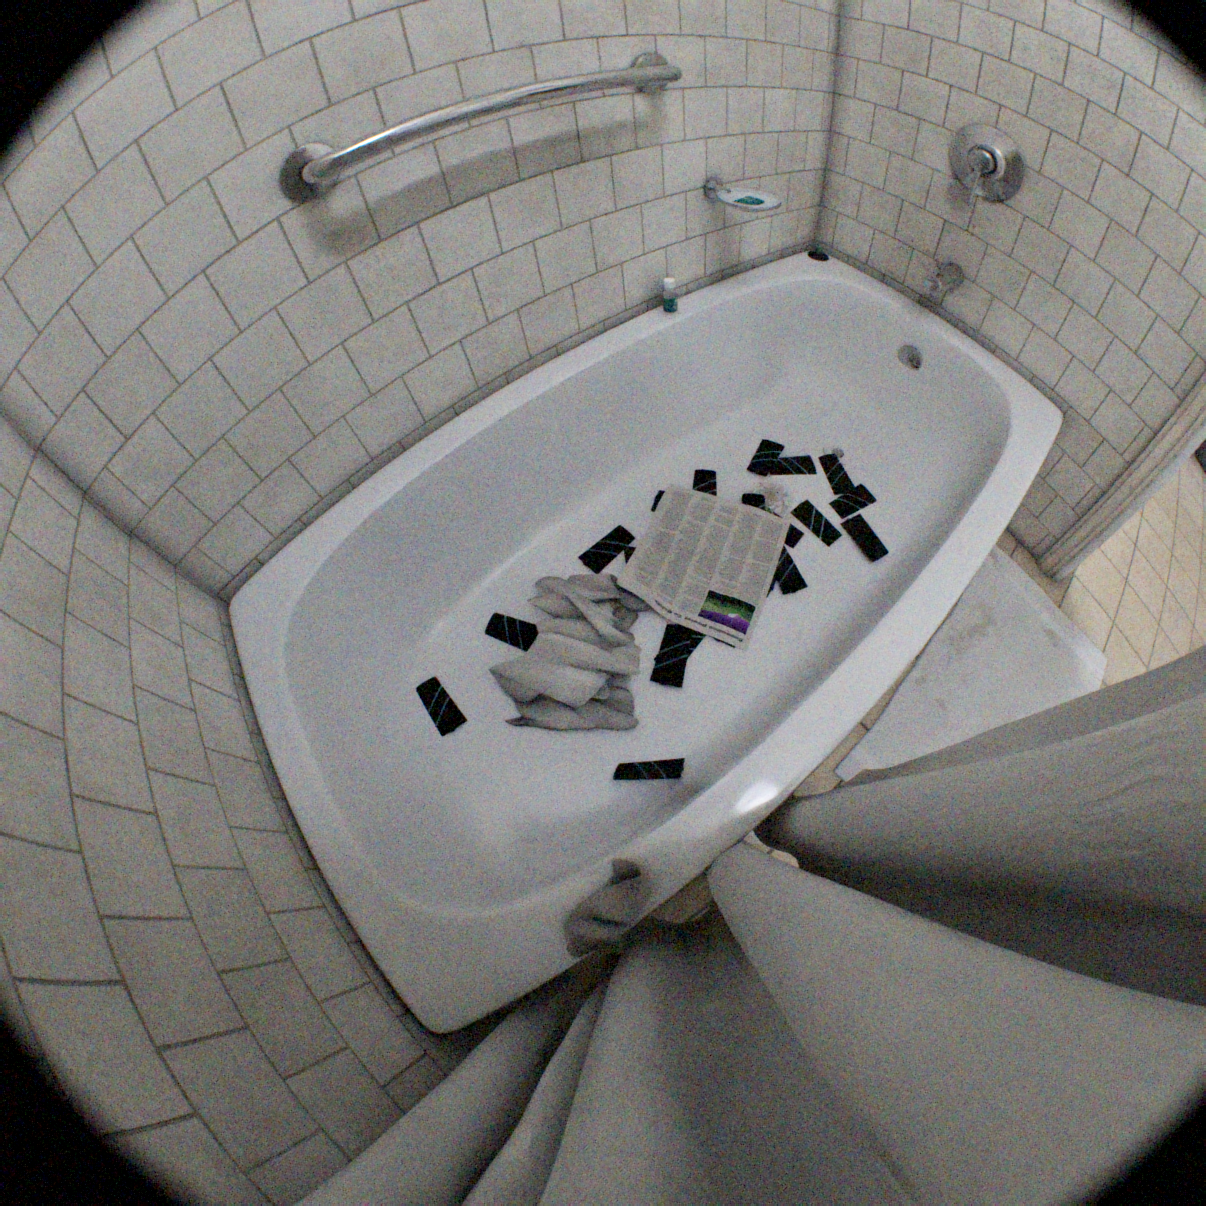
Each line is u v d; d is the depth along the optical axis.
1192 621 0.857
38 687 0.175
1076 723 0.228
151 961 0.146
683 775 0.720
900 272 0.862
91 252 0.169
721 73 0.483
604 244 0.687
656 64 0.419
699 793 0.505
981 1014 0.052
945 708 0.879
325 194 0.357
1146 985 0.058
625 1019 0.246
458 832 0.658
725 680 0.828
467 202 0.491
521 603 0.920
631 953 0.435
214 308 0.357
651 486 1.018
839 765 0.854
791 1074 0.173
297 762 0.520
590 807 0.742
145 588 0.425
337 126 0.293
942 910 0.245
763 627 0.866
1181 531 1.007
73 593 0.269
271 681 0.574
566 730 0.809
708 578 0.915
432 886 0.495
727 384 1.060
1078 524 0.824
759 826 0.611
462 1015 0.378
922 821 0.194
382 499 0.702
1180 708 0.071
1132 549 0.998
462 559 0.894
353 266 0.460
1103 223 0.374
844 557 0.916
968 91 0.382
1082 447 0.724
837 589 0.885
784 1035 0.220
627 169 0.584
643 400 0.947
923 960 0.087
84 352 0.238
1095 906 0.081
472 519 0.861
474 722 0.817
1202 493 1.078
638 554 0.928
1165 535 1.007
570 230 0.628
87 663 0.260
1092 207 0.371
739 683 0.822
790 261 0.959
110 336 0.259
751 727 0.701
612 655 0.775
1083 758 0.104
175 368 0.364
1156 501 1.075
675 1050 0.205
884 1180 0.059
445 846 0.612
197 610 0.543
